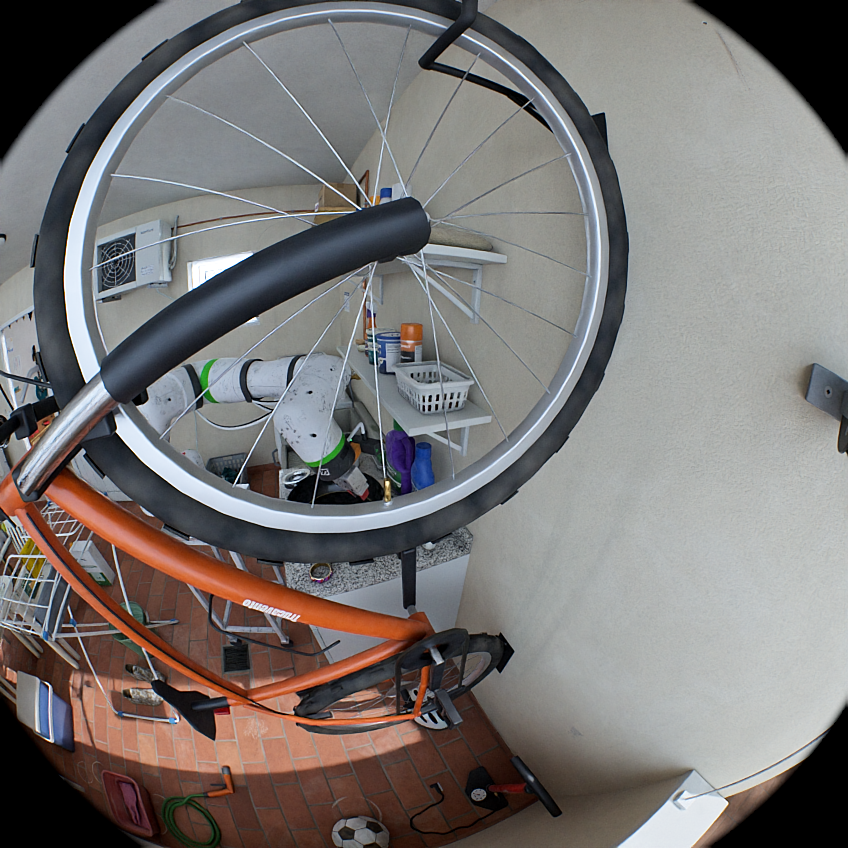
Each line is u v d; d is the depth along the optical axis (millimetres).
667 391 320
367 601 818
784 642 119
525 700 687
